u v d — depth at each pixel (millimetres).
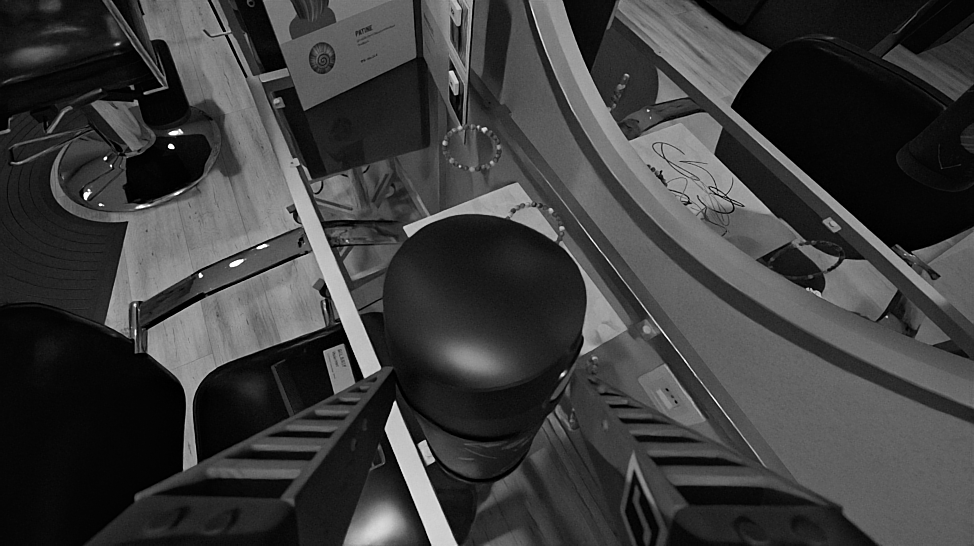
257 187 1475
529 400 108
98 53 1017
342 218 1436
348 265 1346
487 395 100
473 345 99
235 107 1666
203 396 692
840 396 325
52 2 1085
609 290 572
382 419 125
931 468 284
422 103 799
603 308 445
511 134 567
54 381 457
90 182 1396
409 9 566
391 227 670
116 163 1419
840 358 313
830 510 63
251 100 1692
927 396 269
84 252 1289
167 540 58
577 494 1065
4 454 391
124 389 546
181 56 1799
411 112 806
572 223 514
